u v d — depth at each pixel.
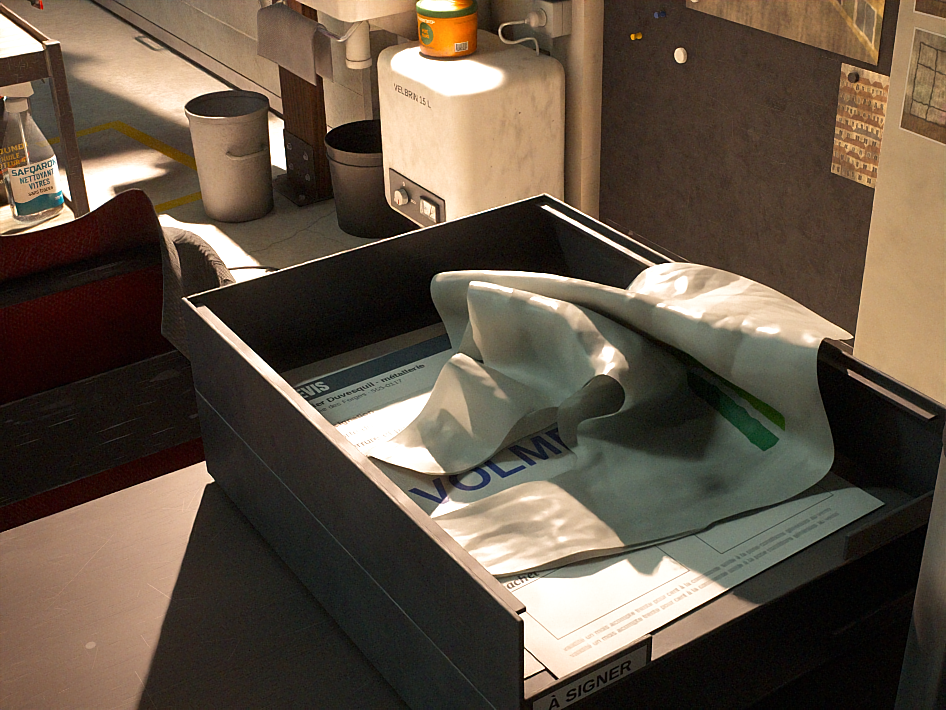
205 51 4.593
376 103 3.569
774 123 2.451
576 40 2.865
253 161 3.440
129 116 4.278
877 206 1.843
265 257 3.321
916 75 1.720
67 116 2.248
